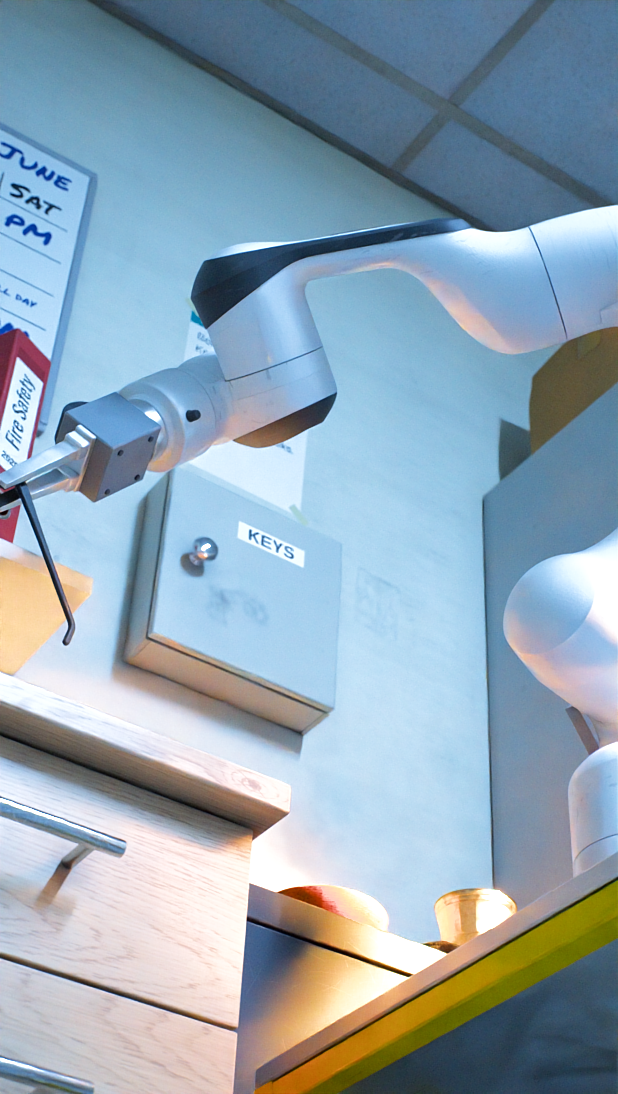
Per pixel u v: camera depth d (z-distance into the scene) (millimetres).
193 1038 1059
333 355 2510
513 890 2060
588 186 2870
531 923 1011
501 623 2336
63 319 2185
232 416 1531
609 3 2597
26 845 1065
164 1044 1045
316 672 2023
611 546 1348
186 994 1074
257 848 1917
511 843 2103
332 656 2054
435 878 2053
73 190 2345
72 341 2196
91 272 2293
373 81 2727
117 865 1097
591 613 1289
